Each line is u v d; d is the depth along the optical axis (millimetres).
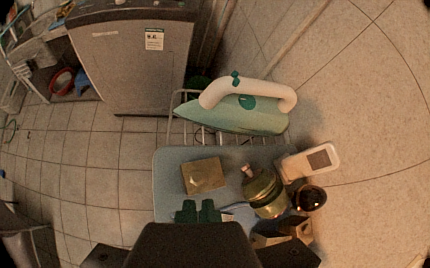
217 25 922
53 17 327
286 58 437
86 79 834
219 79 236
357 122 224
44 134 704
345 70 240
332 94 286
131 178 918
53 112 799
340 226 225
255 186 233
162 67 630
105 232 696
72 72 883
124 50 483
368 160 194
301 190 261
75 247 520
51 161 681
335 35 242
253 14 615
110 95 743
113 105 852
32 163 560
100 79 596
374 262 93
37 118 692
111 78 616
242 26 747
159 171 256
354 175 223
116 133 988
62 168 716
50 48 373
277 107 329
